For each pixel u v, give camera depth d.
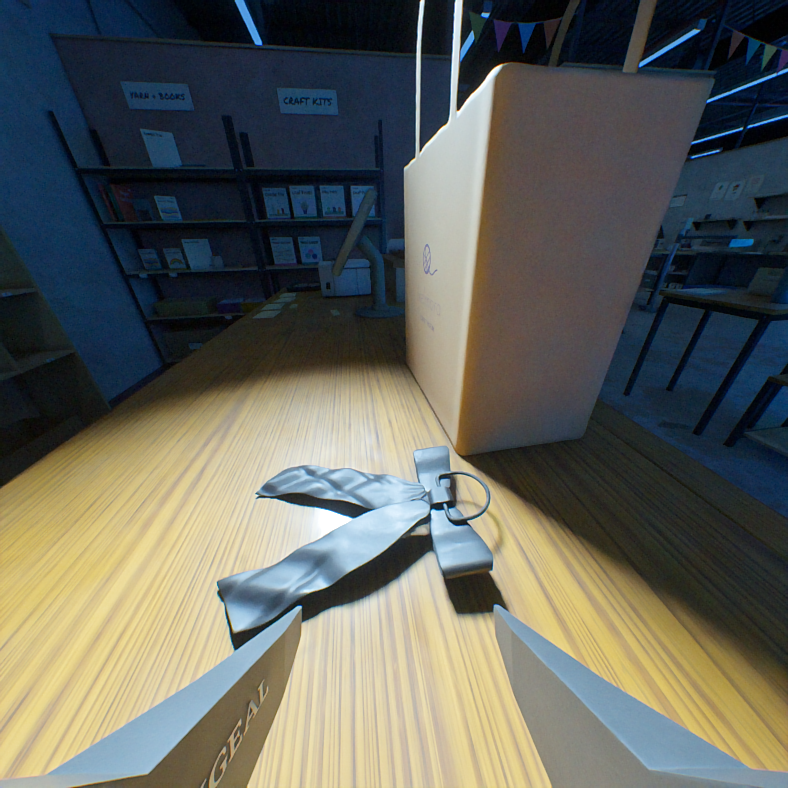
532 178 0.180
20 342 1.455
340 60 2.166
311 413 0.363
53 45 1.921
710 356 2.839
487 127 0.169
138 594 0.179
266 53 2.092
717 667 0.143
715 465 1.510
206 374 0.480
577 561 0.191
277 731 0.127
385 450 0.296
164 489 0.255
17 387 1.533
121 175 2.198
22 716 0.133
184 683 0.142
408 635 0.157
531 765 0.117
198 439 0.320
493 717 0.129
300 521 0.223
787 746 0.120
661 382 2.366
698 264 5.212
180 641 0.157
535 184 0.182
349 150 2.426
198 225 2.225
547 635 0.156
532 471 0.265
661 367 2.632
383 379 0.447
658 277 4.746
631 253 0.216
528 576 0.183
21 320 1.410
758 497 1.322
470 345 0.230
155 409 0.381
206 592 0.179
